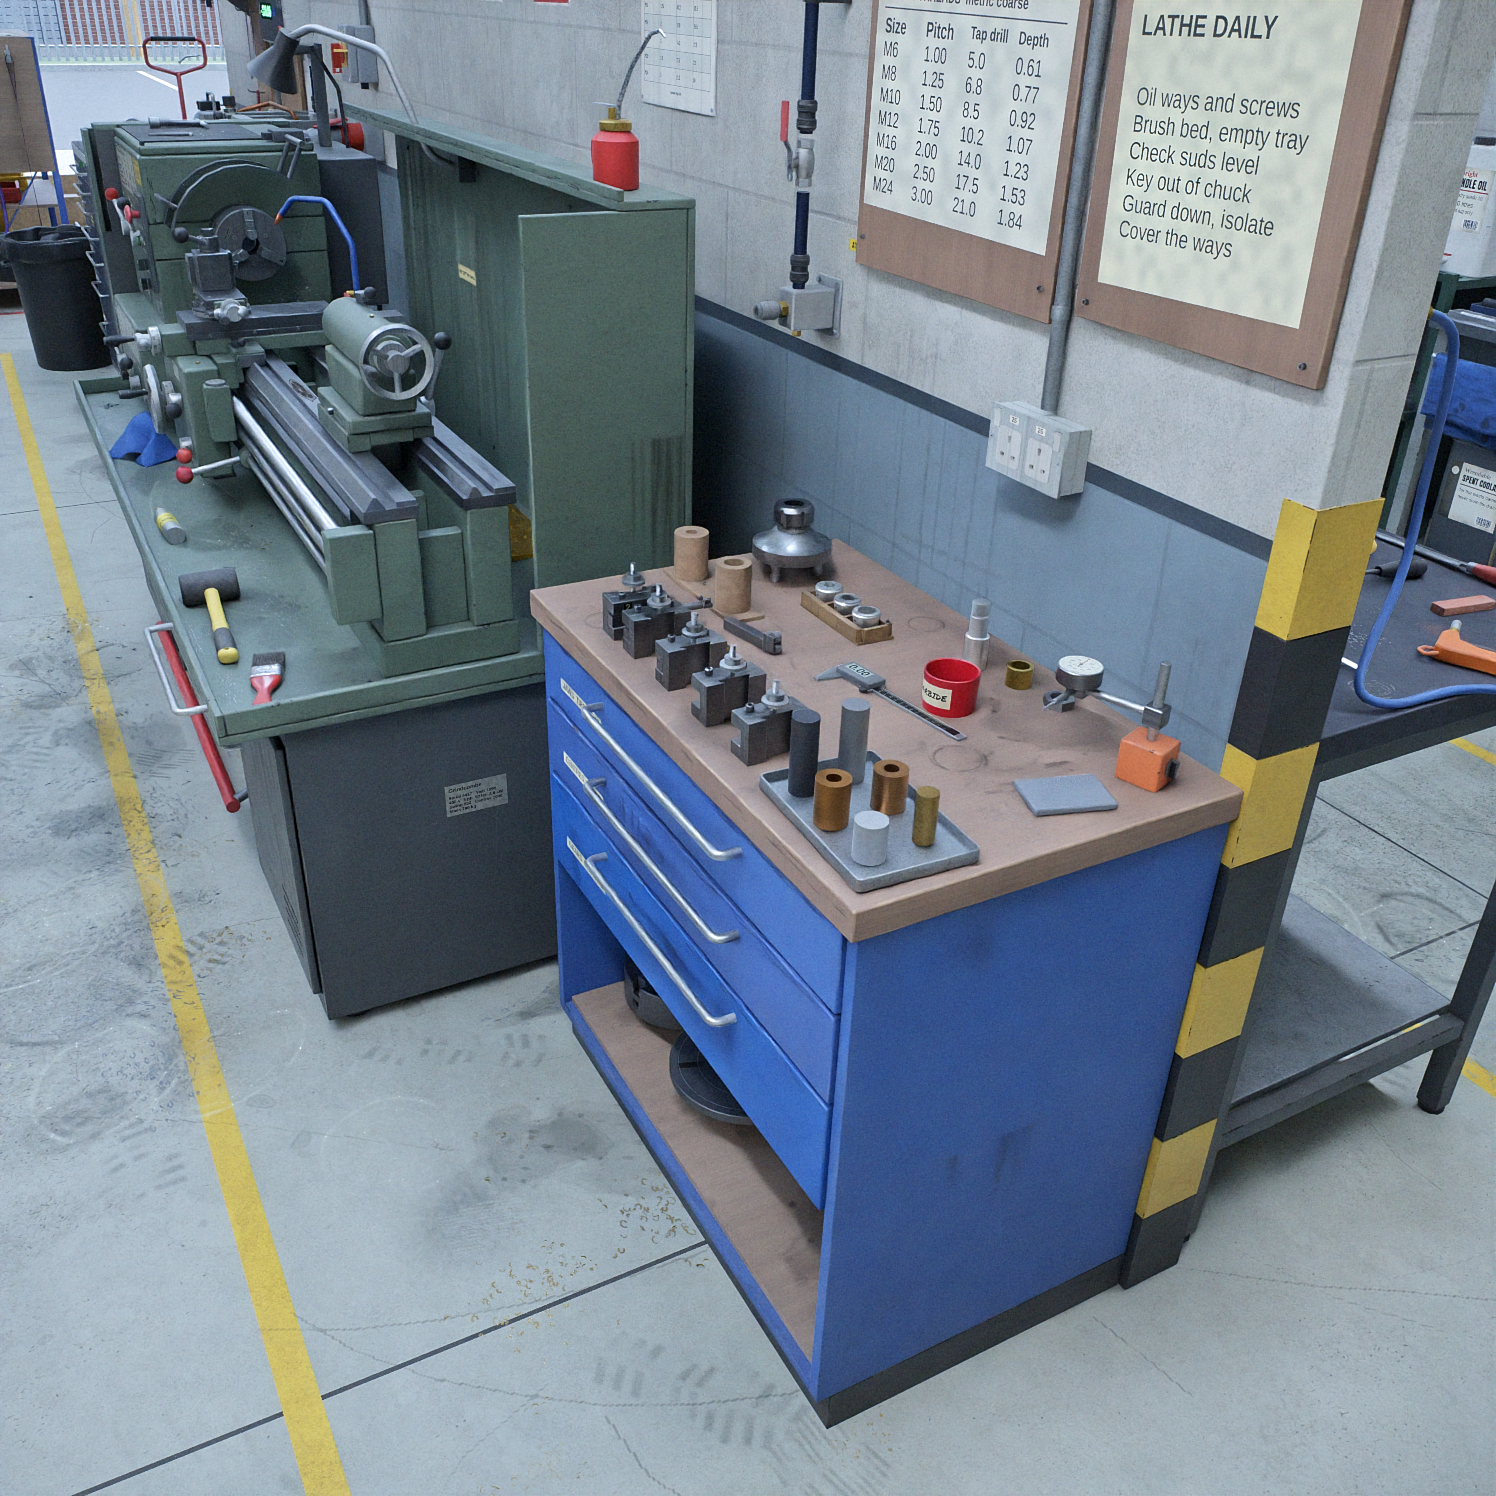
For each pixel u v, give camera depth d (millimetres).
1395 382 1385
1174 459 1577
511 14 3017
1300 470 1425
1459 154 1283
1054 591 1813
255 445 2722
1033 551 1834
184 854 2905
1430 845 3095
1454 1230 2117
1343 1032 2187
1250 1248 2077
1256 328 1416
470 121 3388
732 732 1664
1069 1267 1914
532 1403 1813
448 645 2280
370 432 2329
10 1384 1807
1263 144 1359
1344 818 3187
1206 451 1532
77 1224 2043
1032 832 1488
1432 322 3903
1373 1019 2217
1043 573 1825
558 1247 2039
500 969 2553
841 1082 1488
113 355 6086
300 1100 2286
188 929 2680
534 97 3001
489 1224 2072
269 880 2649
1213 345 1471
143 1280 1960
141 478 3090
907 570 2109
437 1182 2141
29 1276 1958
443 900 2420
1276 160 1350
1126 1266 1984
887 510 2122
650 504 2242
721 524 2636
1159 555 1630
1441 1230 2117
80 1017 2446
